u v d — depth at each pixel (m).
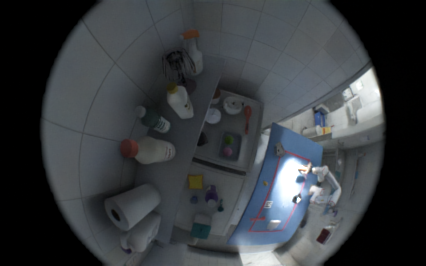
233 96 0.849
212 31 0.462
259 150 1.663
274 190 1.009
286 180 1.031
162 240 0.301
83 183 0.102
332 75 0.326
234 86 0.974
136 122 0.337
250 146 0.764
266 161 1.087
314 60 0.346
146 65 0.281
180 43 0.405
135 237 0.151
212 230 0.610
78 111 0.094
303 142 1.135
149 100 0.378
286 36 0.323
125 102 0.255
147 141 0.236
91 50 0.066
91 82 0.111
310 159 1.081
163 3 0.150
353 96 0.752
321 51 0.256
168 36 0.301
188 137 0.421
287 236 0.799
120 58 0.167
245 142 0.770
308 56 0.352
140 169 0.387
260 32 0.377
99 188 0.165
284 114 1.106
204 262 0.940
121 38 0.129
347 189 0.577
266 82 0.761
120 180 0.277
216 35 0.488
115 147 0.249
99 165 0.179
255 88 0.892
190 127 0.430
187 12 0.292
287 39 0.338
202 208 0.659
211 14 0.341
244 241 0.840
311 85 0.535
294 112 0.974
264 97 0.968
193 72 0.456
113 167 0.242
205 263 0.912
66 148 0.061
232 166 0.732
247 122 0.768
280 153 1.055
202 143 0.693
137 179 0.375
